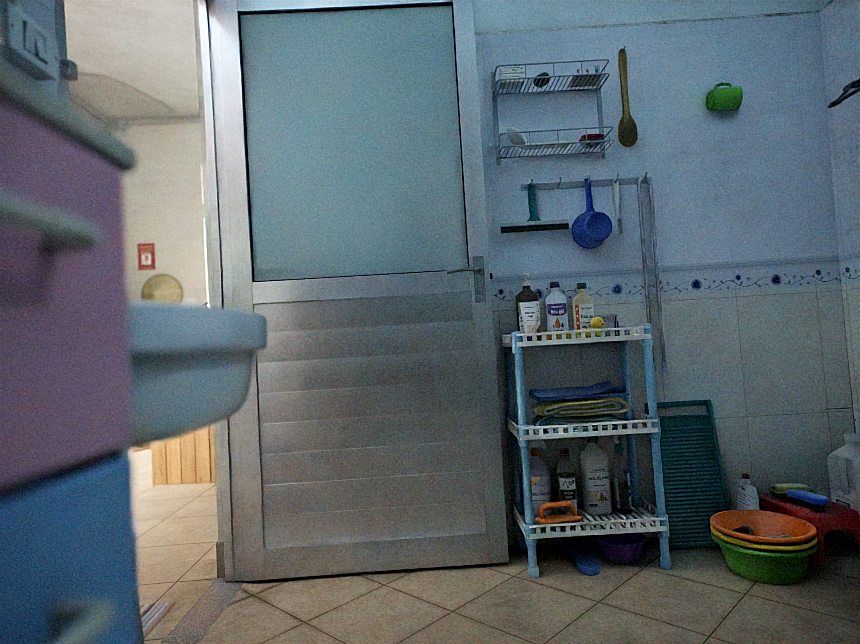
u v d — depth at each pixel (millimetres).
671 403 2138
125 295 452
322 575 1987
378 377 1997
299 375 1993
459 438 1992
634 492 2111
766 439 2161
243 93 2031
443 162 2038
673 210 2193
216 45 2072
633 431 1880
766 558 1714
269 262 2013
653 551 2027
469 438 1995
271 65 2044
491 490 1976
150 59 4817
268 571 1953
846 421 2168
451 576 1910
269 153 2030
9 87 338
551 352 2162
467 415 1996
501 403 2151
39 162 361
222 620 1707
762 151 2209
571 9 2234
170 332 582
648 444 2153
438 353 2004
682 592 1707
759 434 2161
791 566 1708
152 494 3339
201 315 629
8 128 336
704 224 2193
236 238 2000
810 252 2194
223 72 2025
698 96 2214
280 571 1953
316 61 2047
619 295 2176
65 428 370
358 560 1959
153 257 5900
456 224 2029
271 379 1991
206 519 2756
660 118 2208
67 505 368
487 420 1986
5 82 335
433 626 1587
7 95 339
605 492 2042
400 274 2004
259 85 2040
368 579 1928
